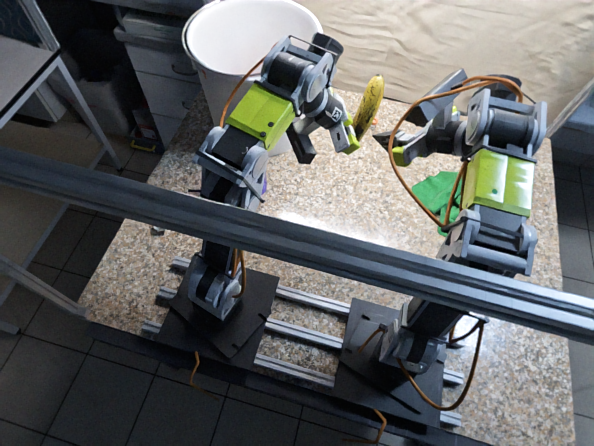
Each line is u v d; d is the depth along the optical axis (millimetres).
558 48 895
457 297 213
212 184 531
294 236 232
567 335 215
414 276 216
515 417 726
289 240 225
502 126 468
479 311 221
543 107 479
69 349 1532
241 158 493
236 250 570
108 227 1813
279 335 793
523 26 883
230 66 1045
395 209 956
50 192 253
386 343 662
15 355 1514
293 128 695
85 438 1378
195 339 759
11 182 256
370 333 765
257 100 520
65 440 1374
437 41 962
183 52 1352
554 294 212
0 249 1496
